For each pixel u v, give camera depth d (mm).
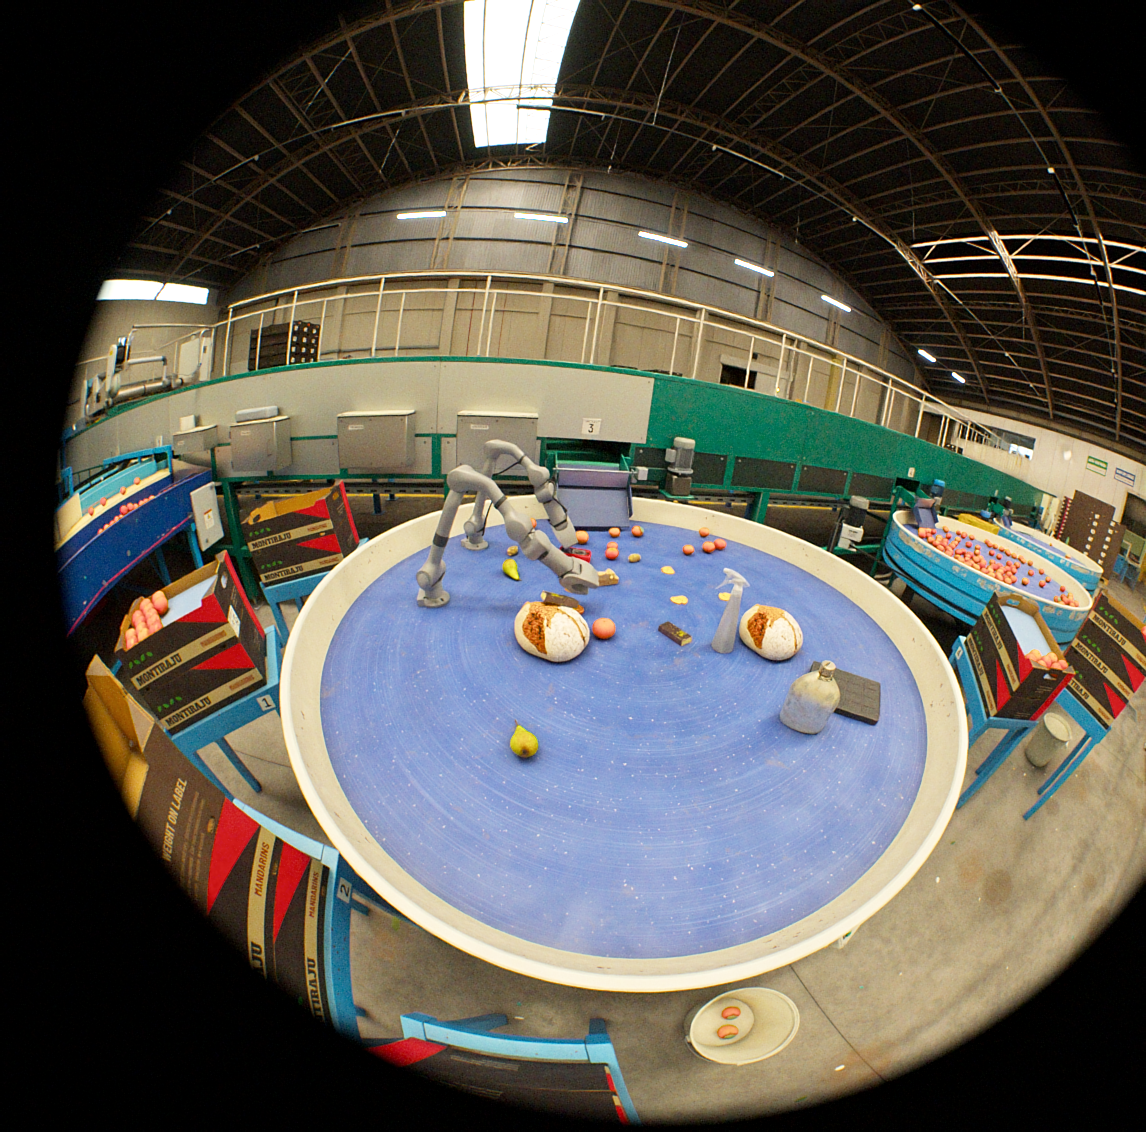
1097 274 4108
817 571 1720
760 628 1092
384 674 727
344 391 1469
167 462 905
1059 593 1842
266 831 166
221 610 444
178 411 852
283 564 1048
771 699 901
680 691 905
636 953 284
